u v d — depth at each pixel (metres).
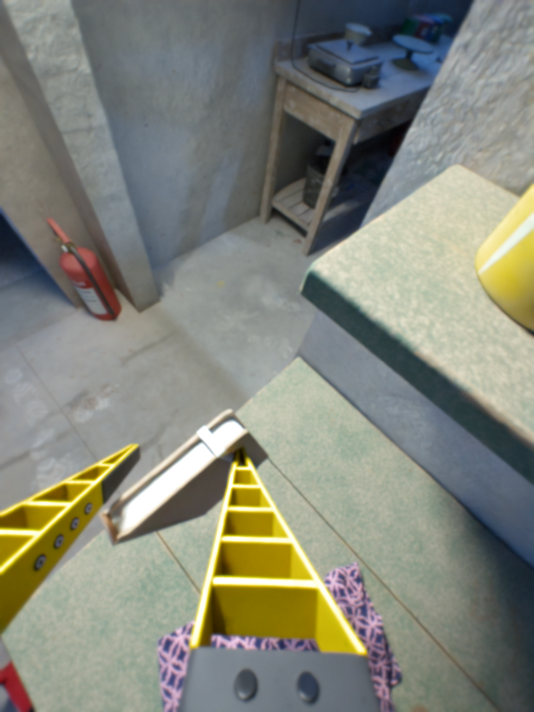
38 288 1.624
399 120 1.591
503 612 0.415
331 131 1.426
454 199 0.197
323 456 0.491
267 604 0.075
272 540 0.090
